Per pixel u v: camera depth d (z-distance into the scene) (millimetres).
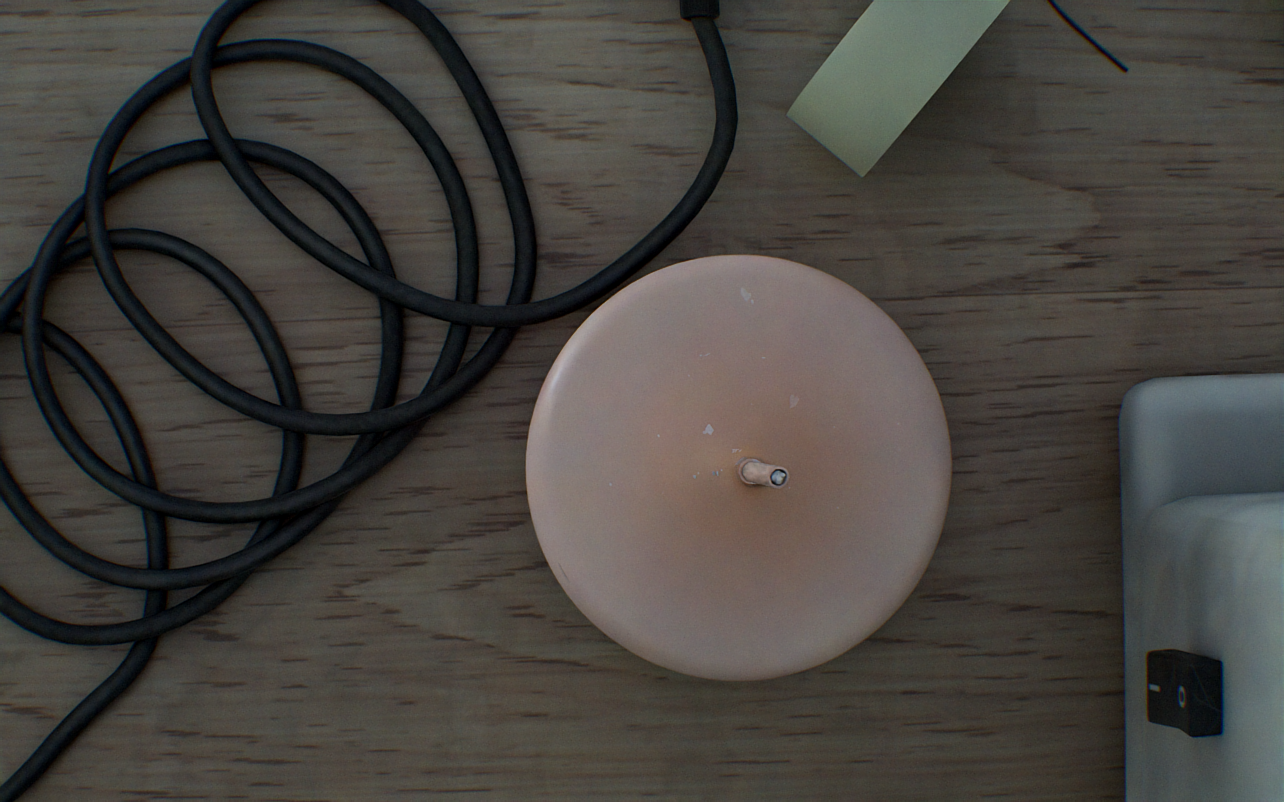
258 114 413
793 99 413
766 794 413
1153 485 385
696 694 413
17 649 413
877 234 413
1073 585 413
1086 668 413
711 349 323
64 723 409
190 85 413
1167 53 413
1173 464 383
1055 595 413
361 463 405
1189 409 384
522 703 413
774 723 413
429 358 413
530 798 413
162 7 413
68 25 413
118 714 413
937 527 329
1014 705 413
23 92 413
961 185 413
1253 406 384
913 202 413
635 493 322
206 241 413
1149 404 385
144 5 413
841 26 413
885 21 359
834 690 413
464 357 413
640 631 327
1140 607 388
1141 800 388
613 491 323
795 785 413
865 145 374
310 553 413
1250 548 314
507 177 409
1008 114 413
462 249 409
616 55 413
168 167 411
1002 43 413
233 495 413
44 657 413
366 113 413
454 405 413
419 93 413
